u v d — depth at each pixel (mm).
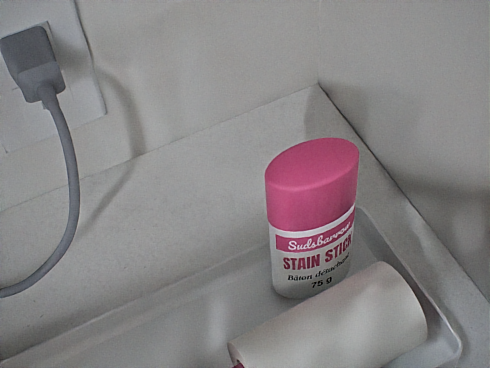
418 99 476
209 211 546
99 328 483
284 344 422
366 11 495
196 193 556
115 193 561
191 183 562
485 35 388
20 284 492
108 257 528
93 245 535
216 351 477
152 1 489
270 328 432
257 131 589
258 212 543
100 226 544
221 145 582
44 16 455
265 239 529
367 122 559
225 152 578
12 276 523
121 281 516
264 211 543
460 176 465
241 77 574
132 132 563
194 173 568
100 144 557
